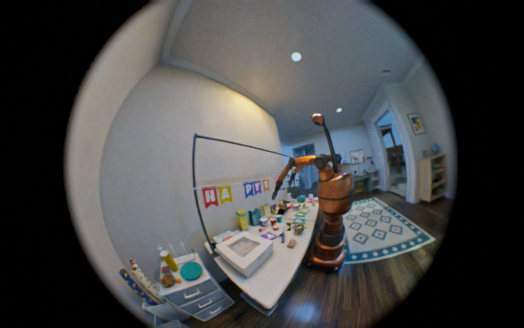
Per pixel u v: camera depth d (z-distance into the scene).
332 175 0.582
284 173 0.972
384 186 0.902
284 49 0.481
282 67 0.830
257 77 1.051
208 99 0.796
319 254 0.469
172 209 0.406
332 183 0.543
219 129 0.916
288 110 2.108
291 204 1.446
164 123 0.410
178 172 0.523
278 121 2.677
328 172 0.582
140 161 0.237
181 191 0.514
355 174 2.115
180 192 0.505
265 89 1.366
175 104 0.470
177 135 0.530
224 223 0.750
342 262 0.263
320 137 3.220
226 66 0.714
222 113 0.966
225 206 0.820
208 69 0.655
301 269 0.498
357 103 1.138
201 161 0.715
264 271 0.259
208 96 0.793
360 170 2.018
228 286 0.297
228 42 0.318
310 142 3.515
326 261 0.372
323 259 0.404
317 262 0.422
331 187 0.546
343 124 2.424
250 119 1.404
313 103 1.714
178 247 0.299
